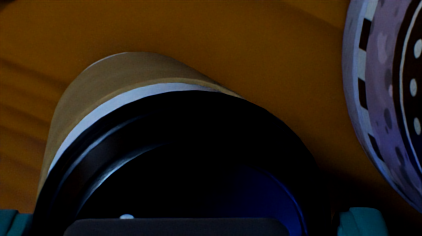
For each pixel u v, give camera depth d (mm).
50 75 318
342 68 332
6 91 317
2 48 313
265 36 328
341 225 233
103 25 317
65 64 318
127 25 318
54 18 314
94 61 319
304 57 332
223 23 324
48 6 312
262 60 330
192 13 321
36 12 312
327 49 333
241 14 325
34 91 318
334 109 339
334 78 336
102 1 315
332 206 348
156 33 321
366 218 235
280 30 328
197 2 321
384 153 318
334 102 338
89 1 314
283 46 330
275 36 329
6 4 310
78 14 315
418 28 281
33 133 322
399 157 302
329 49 333
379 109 307
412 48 282
